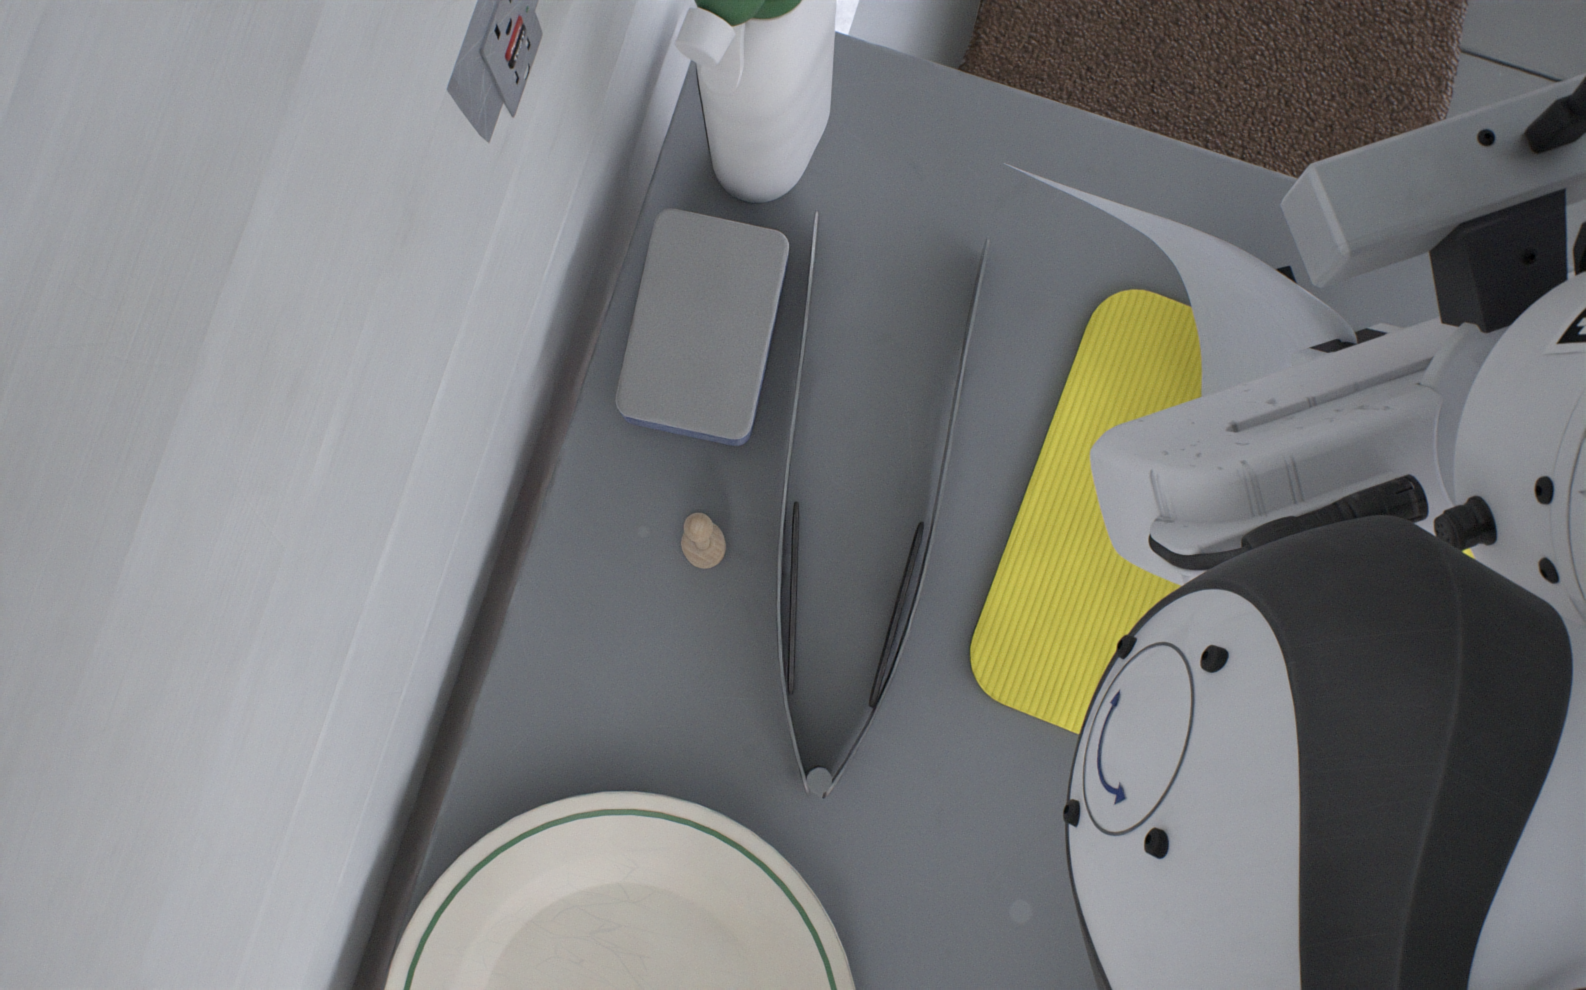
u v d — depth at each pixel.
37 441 0.334
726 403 0.790
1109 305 0.823
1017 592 0.808
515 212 0.674
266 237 0.424
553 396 0.889
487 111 0.580
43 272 0.318
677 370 0.792
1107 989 0.286
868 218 0.831
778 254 0.798
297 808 0.632
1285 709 0.260
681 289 0.796
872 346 0.825
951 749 0.804
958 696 0.807
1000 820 0.801
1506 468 0.368
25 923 0.408
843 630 0.810
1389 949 0.236
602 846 0.786
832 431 0.820
